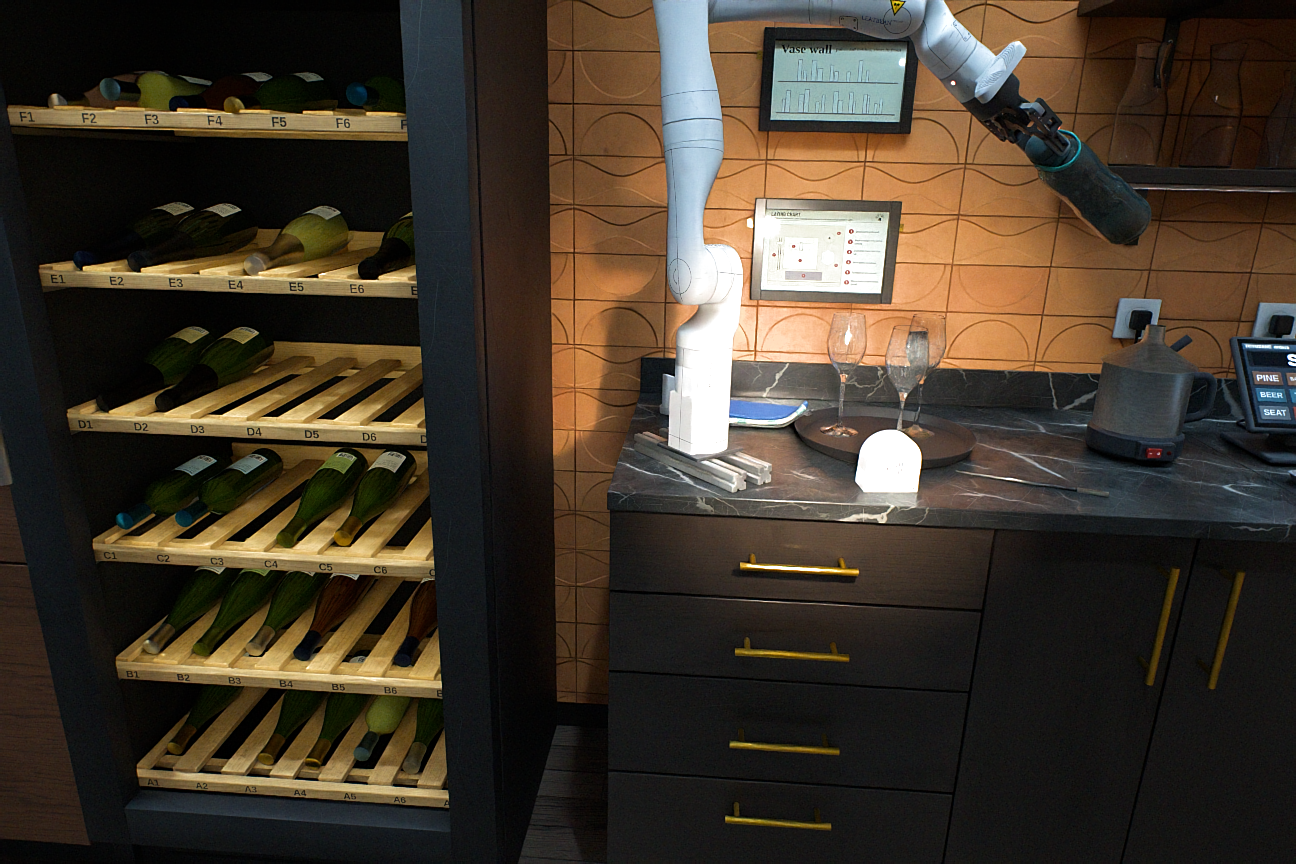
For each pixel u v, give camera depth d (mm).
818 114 1677
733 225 1762
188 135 1685
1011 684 1366
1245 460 1510
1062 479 1394
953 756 1414
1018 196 1705
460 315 1246
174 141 1670
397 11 1637
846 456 1445
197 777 1629
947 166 1698
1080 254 1730
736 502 1284
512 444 1520
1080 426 1692
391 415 1900
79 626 1460
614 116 1714
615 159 1739
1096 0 1516
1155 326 1483
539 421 1760
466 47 1150
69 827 1612
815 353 1831
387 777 1632
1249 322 1746
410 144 1177
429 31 1131
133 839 1597
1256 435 1604
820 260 1762
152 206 1655
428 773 1645
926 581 1322
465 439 1304
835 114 1675
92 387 1513
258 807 1584
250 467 1708
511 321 1471
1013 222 1721
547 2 1660
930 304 1782
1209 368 1780
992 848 1464
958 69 1203
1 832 1628
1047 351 1794
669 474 1375
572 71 1695
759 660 1386
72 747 1541
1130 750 1387
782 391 1845
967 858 1475
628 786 1480
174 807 1580
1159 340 1462
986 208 1716
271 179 1761
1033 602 1320
